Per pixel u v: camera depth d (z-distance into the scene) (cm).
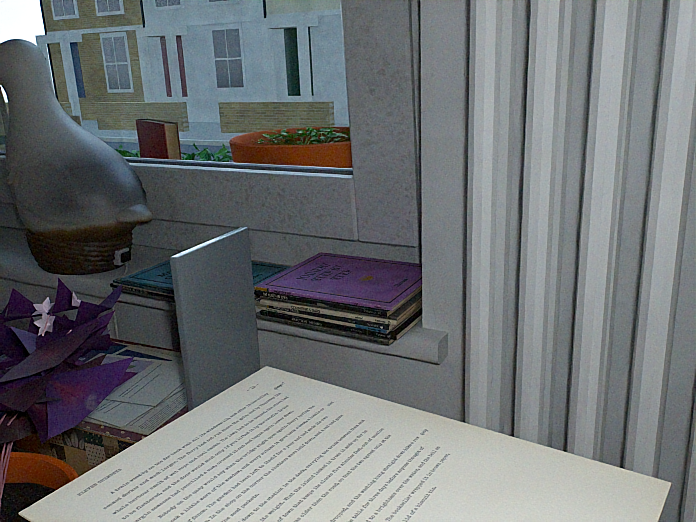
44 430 42.6
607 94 47.5
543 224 52.6
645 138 57.4
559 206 56.0
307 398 34.1
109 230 94.0
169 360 81.5
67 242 94.5
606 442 66.8
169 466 28.9
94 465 68.2
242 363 67.9
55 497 27.2
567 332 65.6
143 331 97.0
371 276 78.7
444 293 71.1
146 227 109.4
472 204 54.8
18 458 57.1
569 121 54.3
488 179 53.8
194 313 60.1
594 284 51.7
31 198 92.5
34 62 94.4
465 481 27.0
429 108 66.2
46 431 42.7
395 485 26.9
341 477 27.6
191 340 60.0
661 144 46.9
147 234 109.7
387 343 69.4
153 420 68.2
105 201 92.0
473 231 55.4
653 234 48.7
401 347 72.1
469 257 56.5
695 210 57.1
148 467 28.9
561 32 48.8
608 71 47.1
